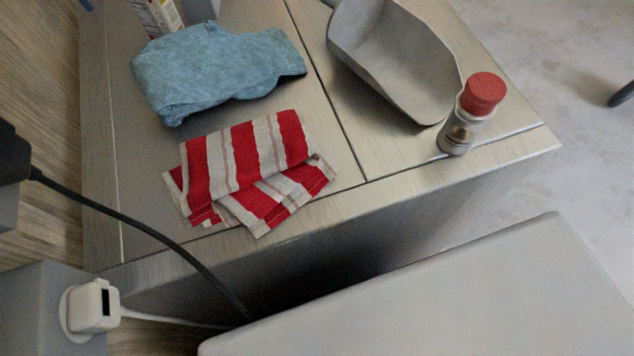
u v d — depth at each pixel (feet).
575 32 5.945
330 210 1.195
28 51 1.373
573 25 6.027
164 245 1.149
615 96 4.839
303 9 1.690
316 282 2.040
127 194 1.241
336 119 1.377
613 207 4.444
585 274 1.389
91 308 0.905
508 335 1.292
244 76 1.365
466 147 1.243
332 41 1.350
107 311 0.950
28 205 1.107
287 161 1.189
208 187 1.165
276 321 1.337
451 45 1.553
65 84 1.573
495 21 6.120
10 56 1.255
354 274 2.276
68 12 1.840
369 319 1.329
